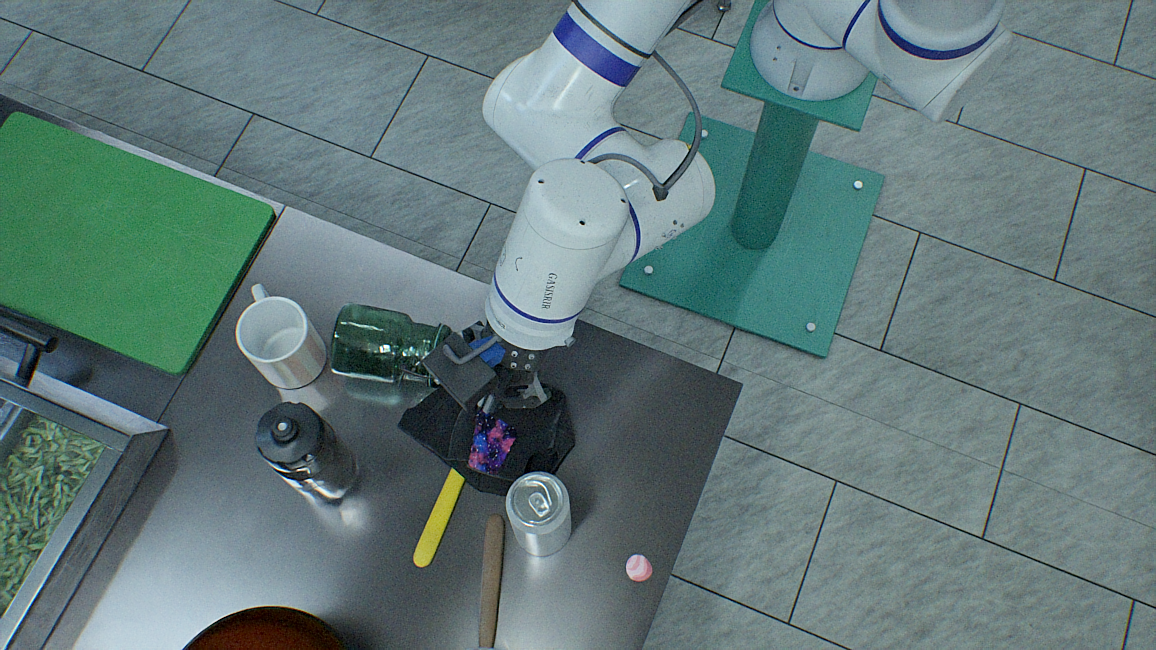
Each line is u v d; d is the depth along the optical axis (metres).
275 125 2.447
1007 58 2.520
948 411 2.194
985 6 1.310
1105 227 2.353
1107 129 2.448
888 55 1.447
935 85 1.440
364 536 1.241
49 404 1.223
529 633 1.201
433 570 1.227
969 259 2.323
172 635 1.199
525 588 1.219
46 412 1.219
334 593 1.217
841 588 2.060
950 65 1.408
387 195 2.380
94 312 1.333
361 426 1.291
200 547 1.236
